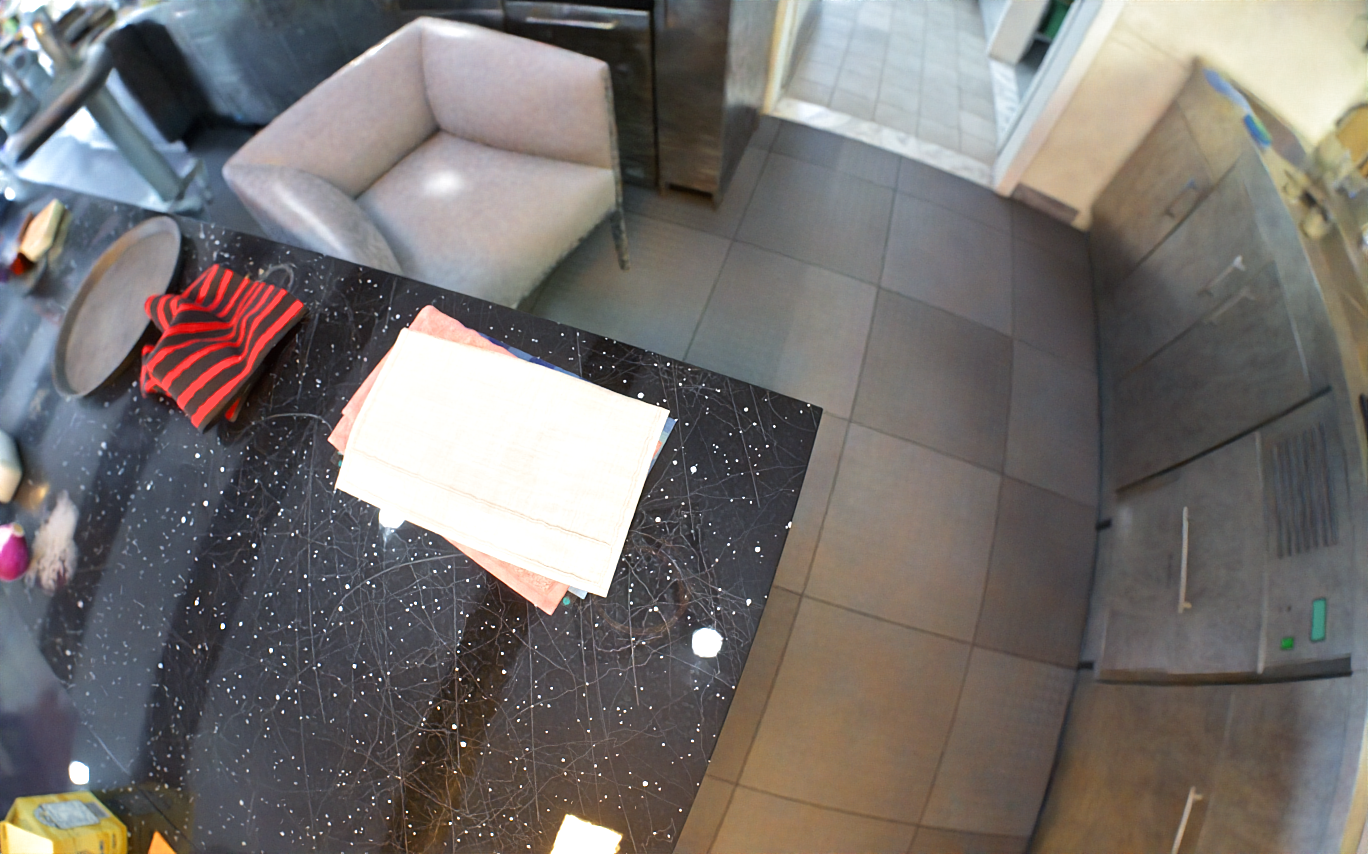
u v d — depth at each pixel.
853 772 1.075
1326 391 0.539
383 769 0.315
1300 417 0.599
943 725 1.110
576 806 0.313
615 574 0.381
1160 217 1.185
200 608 0.353
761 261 1.641
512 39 1.012
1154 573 0.938
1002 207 1.787
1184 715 0.668
